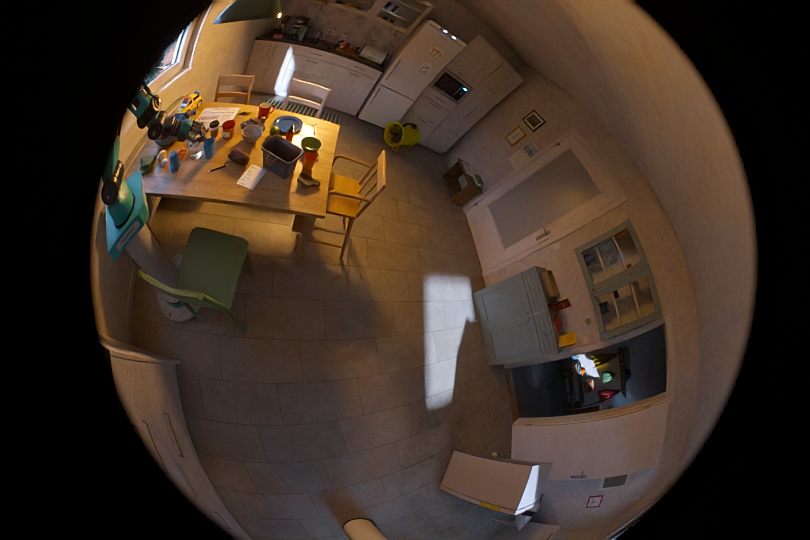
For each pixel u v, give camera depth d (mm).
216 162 582
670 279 934
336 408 1136
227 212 1123
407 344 1712
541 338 1724
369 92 2403
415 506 938
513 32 1259
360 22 1417
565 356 1748
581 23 326
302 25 1062
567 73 1212
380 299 1740
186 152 444
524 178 2394
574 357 3073
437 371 1768
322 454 892
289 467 693
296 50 1277
